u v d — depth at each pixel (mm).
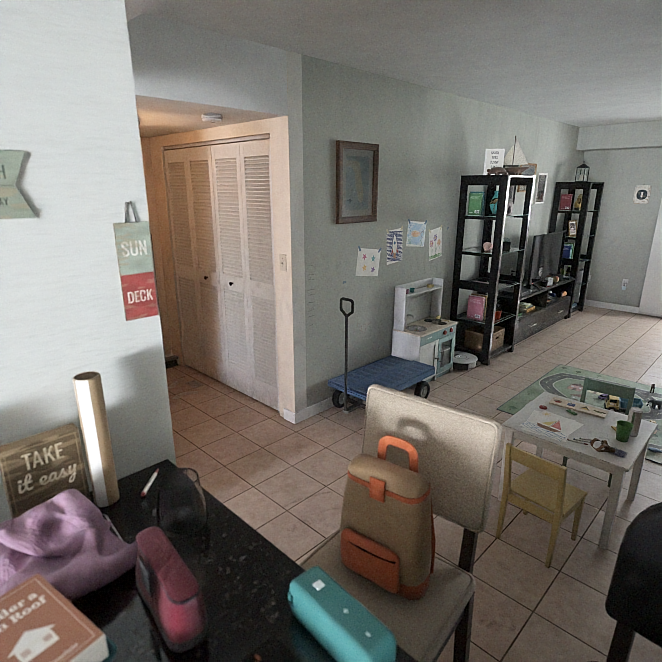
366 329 3891
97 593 748
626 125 5920
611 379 4293
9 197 789
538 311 5471
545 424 2495
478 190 4724
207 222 3811
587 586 2073
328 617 634
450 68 3199
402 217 3919
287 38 2555
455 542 2330
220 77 2514
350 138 3298
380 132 3506
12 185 788
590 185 5802
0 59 747
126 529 888
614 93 4052
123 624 695
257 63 2654
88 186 877
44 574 711
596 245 6757
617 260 6611
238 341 3864
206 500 970
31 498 864
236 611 716
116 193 915
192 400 3887
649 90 3927
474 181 4328
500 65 3121
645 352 5014
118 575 752
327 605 650
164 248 4380
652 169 6110
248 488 2749
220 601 733
